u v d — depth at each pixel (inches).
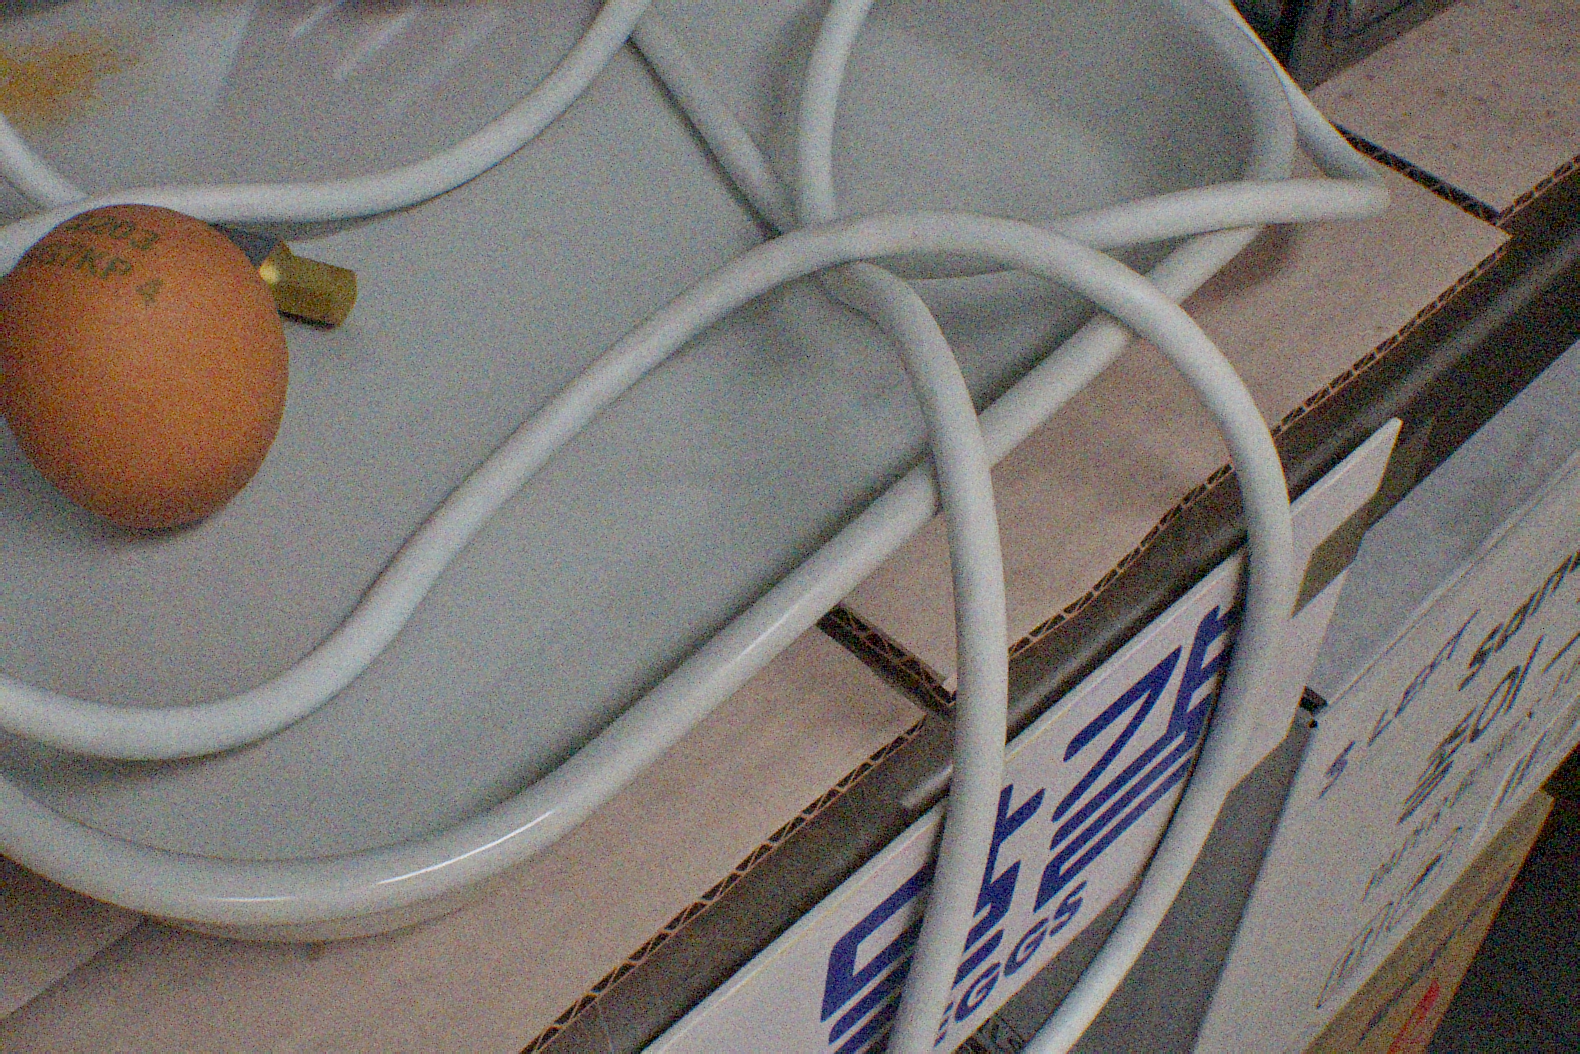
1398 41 19.46
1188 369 13.87
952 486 12.62
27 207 16.28
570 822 11.10
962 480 12.59
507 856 10.91
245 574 13.87
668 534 14.34
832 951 13.23
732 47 18.26
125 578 13.78
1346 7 17.66
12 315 12.58
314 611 13.69
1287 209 14.62
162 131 17.02
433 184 16.36
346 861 10.73
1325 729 19.34
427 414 14.99
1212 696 16.40
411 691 13.29
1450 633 21.14
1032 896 15.75
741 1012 12.64
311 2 18.38
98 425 12.54
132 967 12.12
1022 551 14.78
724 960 12.67
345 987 12.12
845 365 15.60
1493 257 17.57
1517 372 18.54
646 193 16.84
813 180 15.81
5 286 12.79
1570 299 18.55
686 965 12.60
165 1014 11.93
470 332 15.60
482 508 14.05
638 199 16.78
